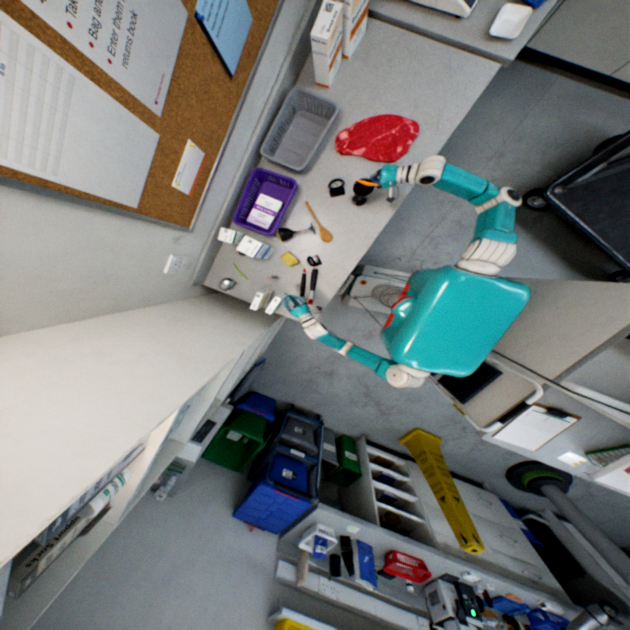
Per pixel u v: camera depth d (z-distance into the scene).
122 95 0.382
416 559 1.437
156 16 0.358
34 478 0.271
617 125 1.305
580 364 0.917
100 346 0.525
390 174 0.663
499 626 1.565
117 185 0.460
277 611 1.301
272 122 0.760
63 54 0.302
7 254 0.384
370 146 0.757
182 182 0.596
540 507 2.296
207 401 0.872
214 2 0.414
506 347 1.266
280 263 0.949
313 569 1.535
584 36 1.062
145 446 0.521
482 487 2.278
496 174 1.460
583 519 1.745
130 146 0.438
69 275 0.497
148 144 0.465
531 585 1.479
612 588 1.724
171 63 0.414
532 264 1.598
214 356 0.655
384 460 2.159
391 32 0.672
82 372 0.439
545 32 1.098
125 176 0.463
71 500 0.264
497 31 0.639
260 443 1.780
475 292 0.569
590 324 0.973
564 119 1.329
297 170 0.766
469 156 1.450
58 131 0.341
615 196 1.192
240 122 0.661
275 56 0.627
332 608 1.392
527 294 0.558
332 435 2.259
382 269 1.632
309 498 1.398
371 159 0.772
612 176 1.167
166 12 0.366
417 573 1.449
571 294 1.125
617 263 1.307
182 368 0.555
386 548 1.464
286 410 2.360
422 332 0.625
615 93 1.265
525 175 1.441
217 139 0.612
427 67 0.685
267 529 1.607
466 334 0.605
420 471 2.101
